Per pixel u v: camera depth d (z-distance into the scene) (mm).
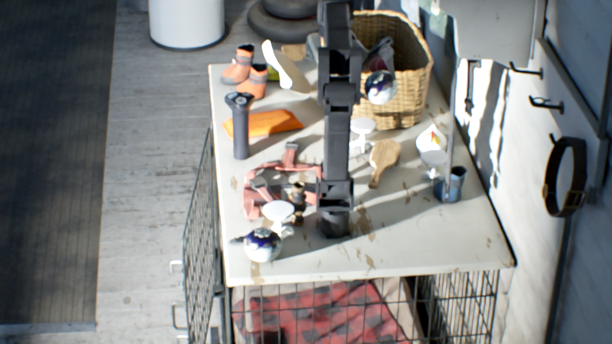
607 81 1809
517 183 2446
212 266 3228
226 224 2563
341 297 3280
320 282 3339
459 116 2953
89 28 4872
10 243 3570
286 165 2765
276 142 2859
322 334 3154
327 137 2380
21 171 3923
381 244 2508
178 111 4285
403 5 2921
